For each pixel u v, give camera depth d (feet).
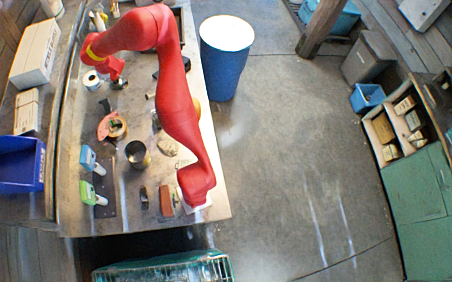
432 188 4.571
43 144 1.430
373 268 5.536
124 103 3.461
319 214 6.042
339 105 7.704
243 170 6.267
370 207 6.318
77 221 2.659
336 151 6.927
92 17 3.743
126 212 2.833
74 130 3.158
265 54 8.136
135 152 3.143
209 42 4.959
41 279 1.962
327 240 5.764
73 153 3.018
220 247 5.378
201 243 5.356
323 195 6.283
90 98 3.412
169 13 1.428
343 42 9.195
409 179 5.361
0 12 1.590
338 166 6.725
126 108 3.432
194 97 3.318
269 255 5.440
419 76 4.856
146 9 1.339
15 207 1.263
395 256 5.742
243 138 6.648
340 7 6.043
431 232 4.521
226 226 5.610
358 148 7.105
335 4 5.947
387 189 6.242
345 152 6.964
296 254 5.523
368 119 7.230
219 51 4.962
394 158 6.392
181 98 1.662
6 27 1.758
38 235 2.194
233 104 7.058
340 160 6.820
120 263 3.184
